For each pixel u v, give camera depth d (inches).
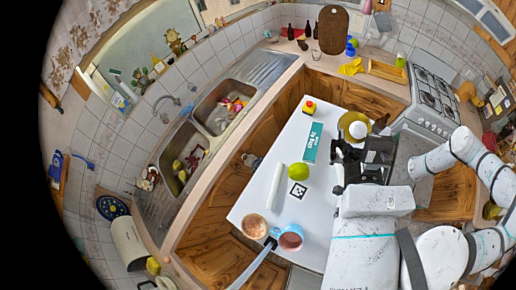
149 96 19.09
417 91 27.15
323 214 18.46
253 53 42.31
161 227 11.41
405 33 30.49
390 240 3.10
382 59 36.56
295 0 42.85
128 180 13.37
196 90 29.98
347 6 37.90
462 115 21.63
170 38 20.28
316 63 35.68
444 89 27.26
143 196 14.45
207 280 8.04
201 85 33.23
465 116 21.19
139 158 17.91
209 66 33.21
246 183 33.98
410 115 27.00
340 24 28.76
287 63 36.56
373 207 4.24
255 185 22.02
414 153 23.31
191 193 17.38
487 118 14.62
